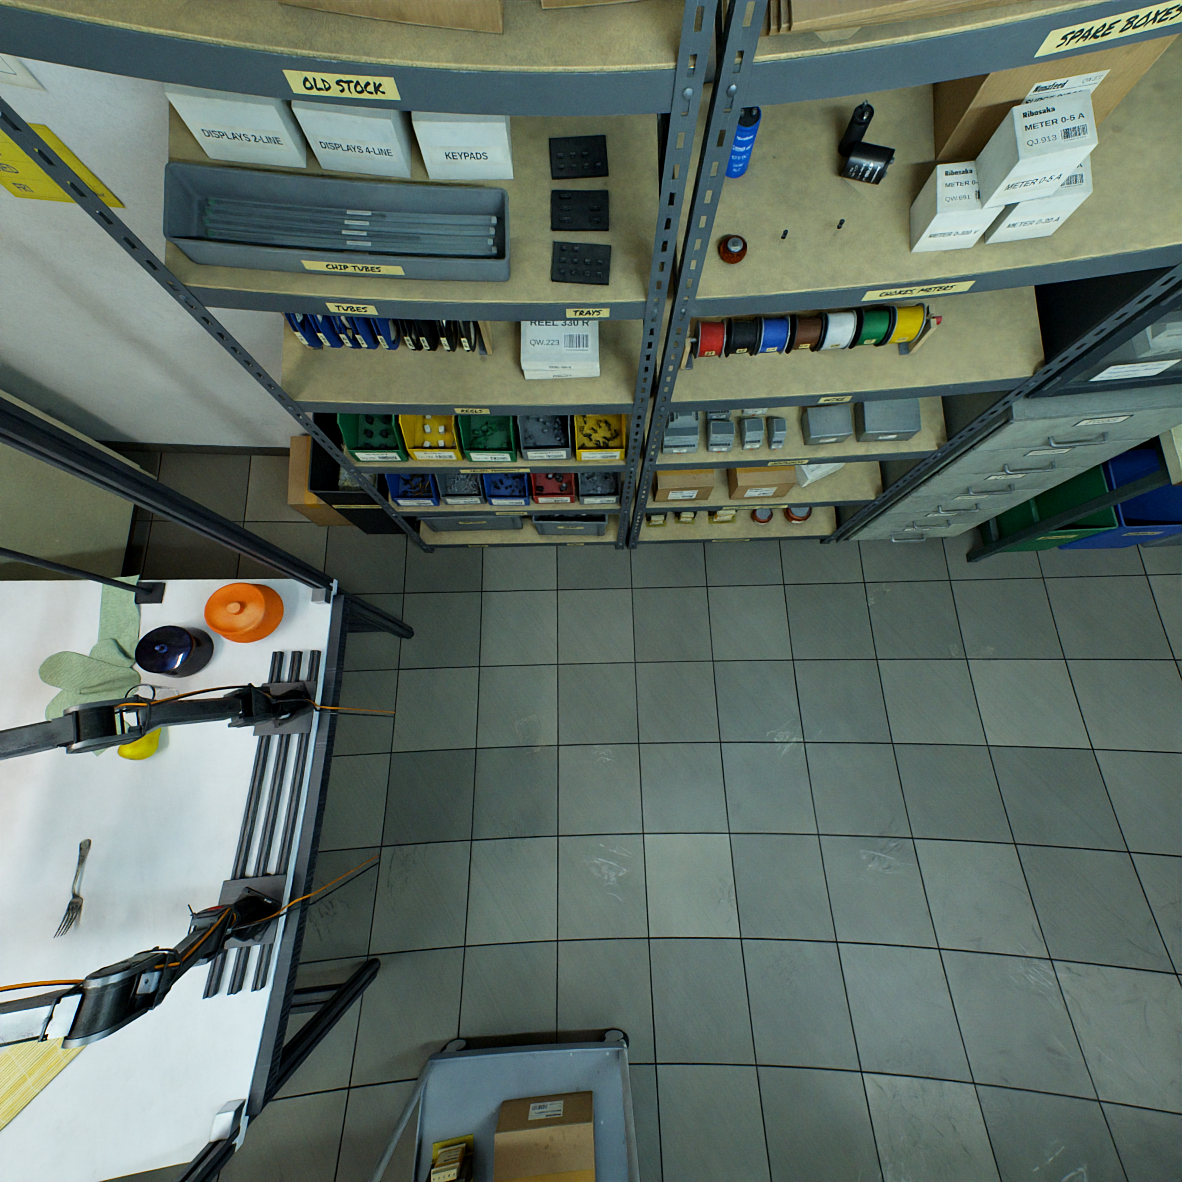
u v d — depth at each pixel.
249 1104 1.376
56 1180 1.359
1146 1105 2.049
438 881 2.159
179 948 1.158
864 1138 2.005
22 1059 1.396
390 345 1.331
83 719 1.146
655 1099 2.015
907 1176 1.989
